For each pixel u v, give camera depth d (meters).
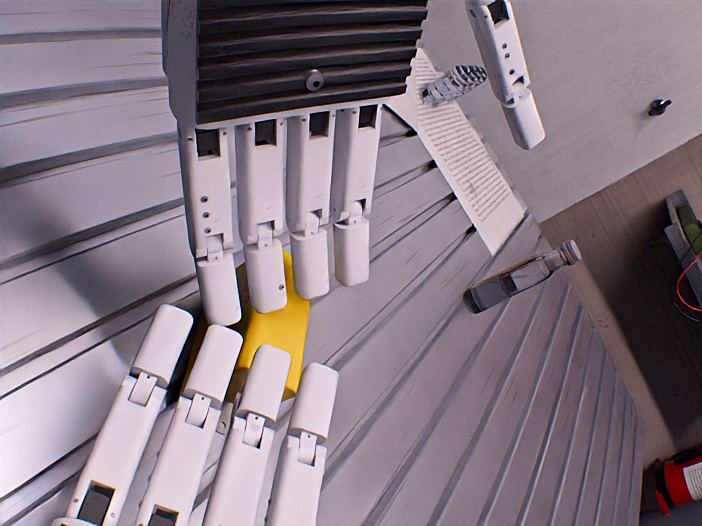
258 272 0.209
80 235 0.252
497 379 0.504
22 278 0.217
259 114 0.161
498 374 0.511
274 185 0.192
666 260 1.348
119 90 0.326
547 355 0.631
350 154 0.203
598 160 0.961
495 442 0.451
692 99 0.848
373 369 0.374
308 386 0.198
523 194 1.047
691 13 0.802
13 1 0.271
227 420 0.239
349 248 0.227
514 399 0.513
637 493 0.680
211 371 0.185
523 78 0.222
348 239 0.226
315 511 0.167
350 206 0.218
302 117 0.183
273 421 0.186
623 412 0.774
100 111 0.292
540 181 1.024
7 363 0.196
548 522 0.468
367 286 0.414
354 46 0.160
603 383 0.753
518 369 0.549
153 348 0.180
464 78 0.658
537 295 0.693
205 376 0.183
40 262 0.239
